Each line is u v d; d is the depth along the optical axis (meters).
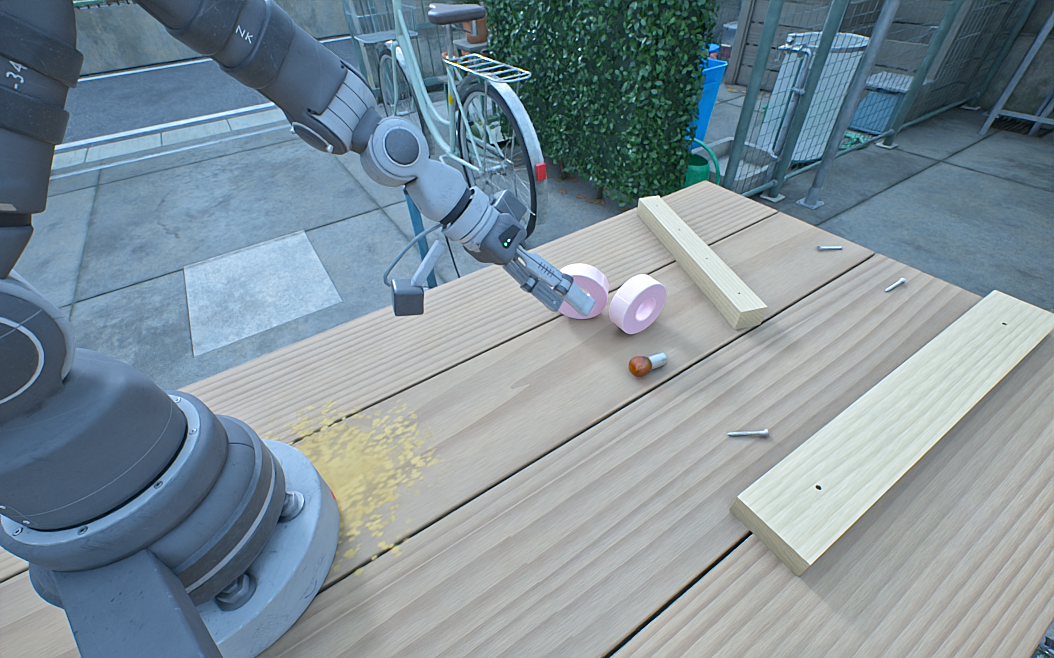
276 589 0.305
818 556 0.324
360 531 0.379
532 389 0.483
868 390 0.460
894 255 1.905
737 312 0.523
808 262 0.627
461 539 0.370
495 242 0.345
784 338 0.520
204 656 0.212
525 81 2.256
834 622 0.314
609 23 1.685
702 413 0.449
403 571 0.354
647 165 1.912
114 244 2.326
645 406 0.459
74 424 0.213
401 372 0.512
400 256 0.349
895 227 2.064
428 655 0.312
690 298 0.582
